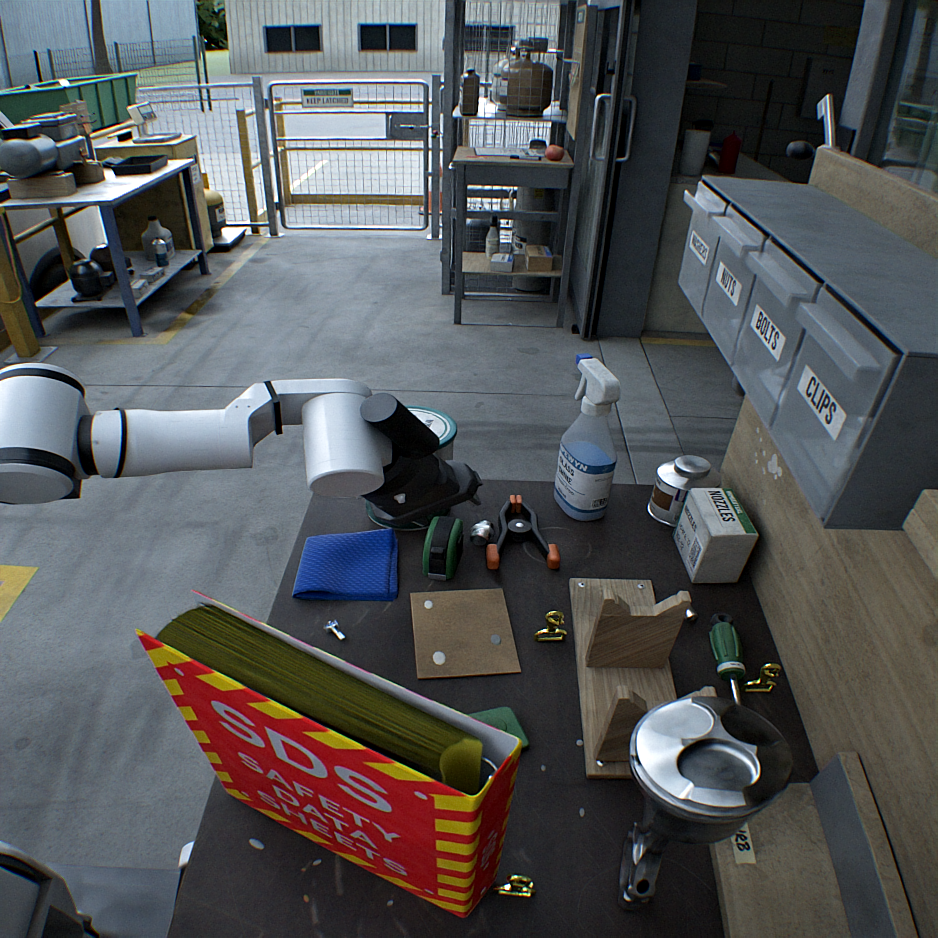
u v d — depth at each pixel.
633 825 0.614
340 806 0.523
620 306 3.461
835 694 0.703
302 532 1.029
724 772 0.421
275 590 2.045
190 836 1.414
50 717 1.643
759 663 0.845
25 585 2.018
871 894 0.536
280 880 0.612
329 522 1.050
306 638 0.864
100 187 3.209
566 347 3.458
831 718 0.705
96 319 3.676
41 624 1.895
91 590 2.015
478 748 0.440
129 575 2.073
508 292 4.055
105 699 1.700
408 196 5.701
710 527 0.906
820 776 0.666
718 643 0.841
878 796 0.596
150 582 2.053
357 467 0.640
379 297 3.957
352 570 0.957
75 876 1.172
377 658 0.841
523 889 0.593
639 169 2.981
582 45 2.704
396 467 0.716
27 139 2.832
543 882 0.619
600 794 0.698
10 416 0.567
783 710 0.786
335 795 0.509
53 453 0.571
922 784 0.534
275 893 0.601
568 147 3.344
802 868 0.610
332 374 3.163
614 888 0.614
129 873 1.189
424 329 3.595
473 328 3.620
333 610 0.904
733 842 0.635
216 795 0.683
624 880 0.608
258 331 3.545
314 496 1.101
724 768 0.424
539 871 0.628
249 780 0.605
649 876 0.555
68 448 0.589
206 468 0.655
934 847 0.500
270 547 2.199
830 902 0.580
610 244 3.236
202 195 4.261
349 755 0.438
